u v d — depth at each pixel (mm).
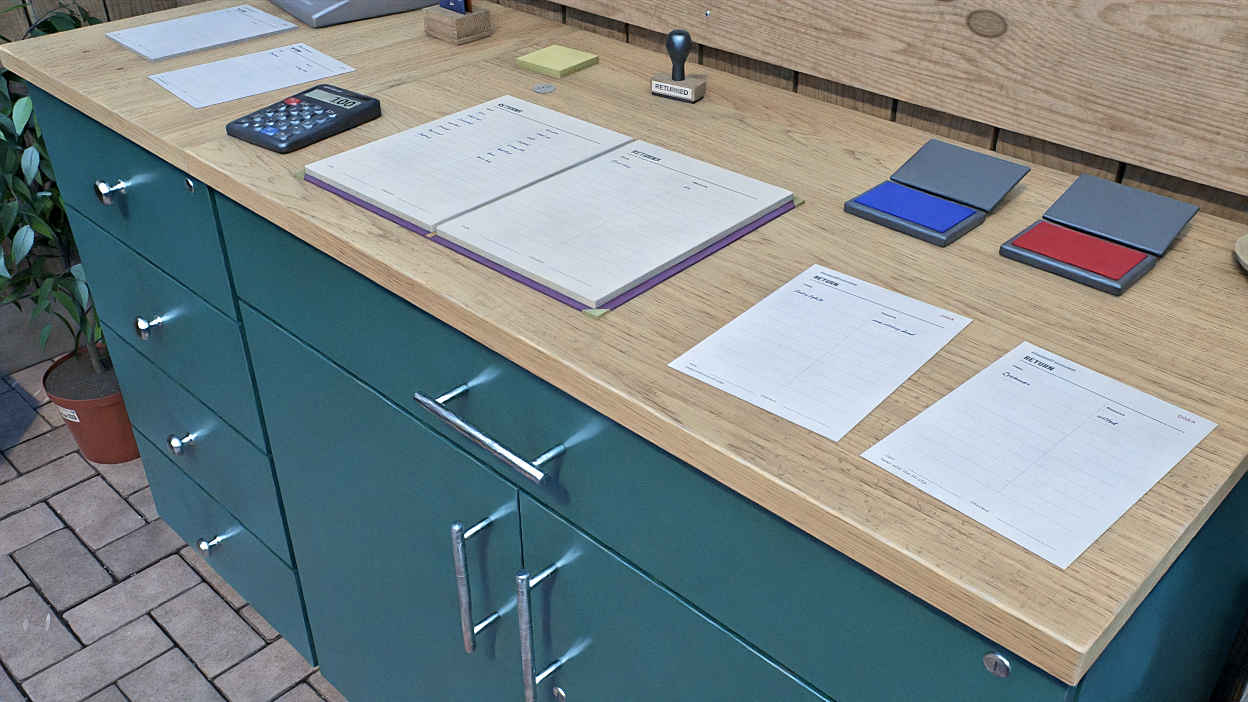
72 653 1803
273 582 1640
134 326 1518
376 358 1111
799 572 777
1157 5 1005
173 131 1237
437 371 1033
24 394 2414
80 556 1989
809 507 713
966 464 737
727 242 1003
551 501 980
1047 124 1121
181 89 1349
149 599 1900
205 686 1742
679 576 884
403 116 1276
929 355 849
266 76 1389
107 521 2067
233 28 1544
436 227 1022
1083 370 831
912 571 670
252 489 1541
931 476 727
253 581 1709
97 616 1869
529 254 966
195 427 1610
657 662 960
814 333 876
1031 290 934
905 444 755
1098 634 614
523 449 978
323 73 1398
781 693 849
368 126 1250
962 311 905
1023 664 664
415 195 1069
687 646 916
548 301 920
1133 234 986
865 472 731
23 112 1822
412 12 1627
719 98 1323
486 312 906
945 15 1152
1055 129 1117
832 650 785
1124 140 1073
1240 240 966
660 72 1403
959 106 1182
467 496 1090
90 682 1751
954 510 700
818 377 824
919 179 1090
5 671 1773
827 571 756
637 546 910
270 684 1745
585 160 1144
